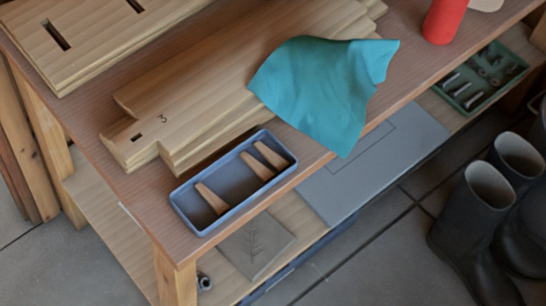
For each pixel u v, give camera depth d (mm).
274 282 1913
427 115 1835
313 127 1193
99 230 1728
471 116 1848
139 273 1666
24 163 1799
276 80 1206
